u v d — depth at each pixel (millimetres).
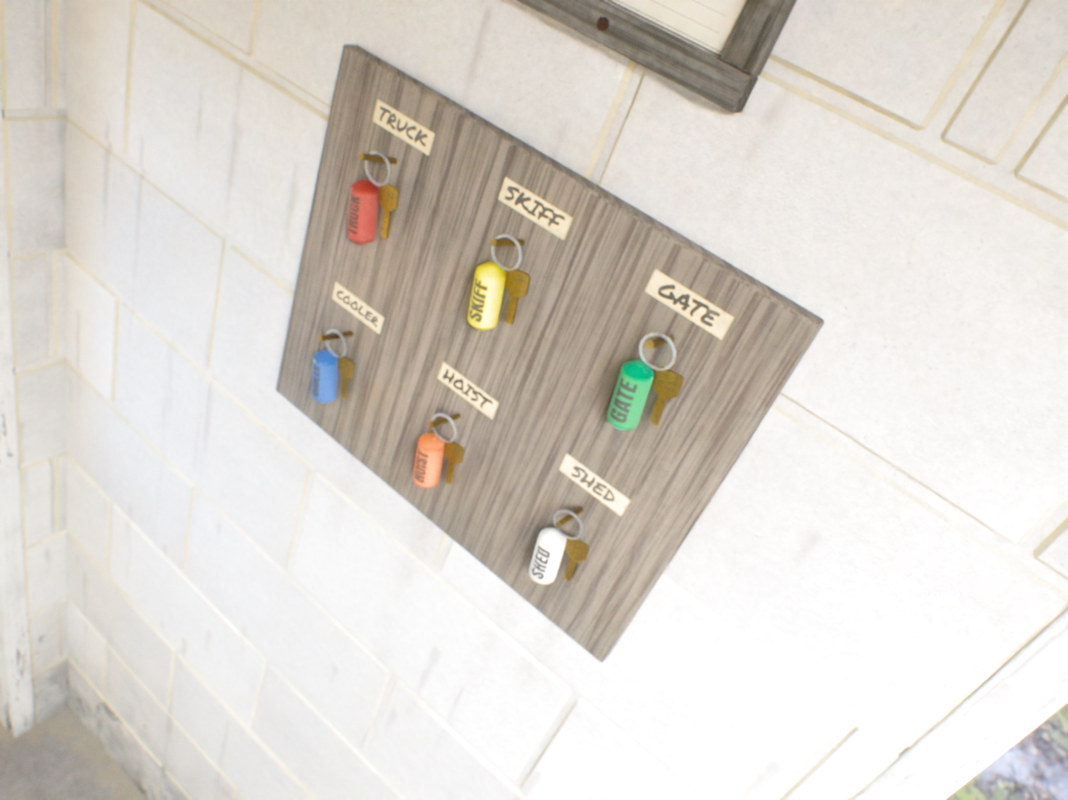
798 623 637
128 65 897
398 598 928
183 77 846
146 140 919
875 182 501
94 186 1017
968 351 502
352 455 858
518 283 635
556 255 630
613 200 590
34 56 932
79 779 1664
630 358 622
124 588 1374
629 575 693
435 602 891
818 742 663
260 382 942
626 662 755
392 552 906
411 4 653
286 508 997
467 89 649
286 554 1032
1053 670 536
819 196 523
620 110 586
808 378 568
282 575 1059
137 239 999
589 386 653
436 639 912
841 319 541
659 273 585
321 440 911
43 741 1698
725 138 546
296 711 1161
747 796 724
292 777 1241
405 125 673
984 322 492
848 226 519
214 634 1232
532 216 631
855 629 611
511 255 655
